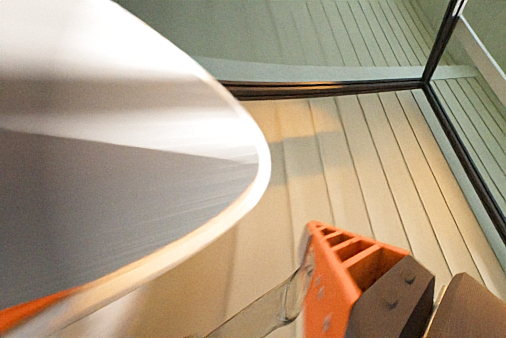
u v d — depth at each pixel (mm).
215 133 187
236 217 145
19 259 126
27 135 152
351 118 542
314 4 941
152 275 100
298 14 858
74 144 158
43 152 154
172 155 174
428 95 604
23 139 152
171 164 172
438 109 554
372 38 993
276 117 466
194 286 300
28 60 141
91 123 159
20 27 134
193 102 175
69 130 157
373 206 433
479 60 372
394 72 724
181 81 165
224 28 676
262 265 325
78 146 158
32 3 130
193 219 141
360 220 410
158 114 169
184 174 171
